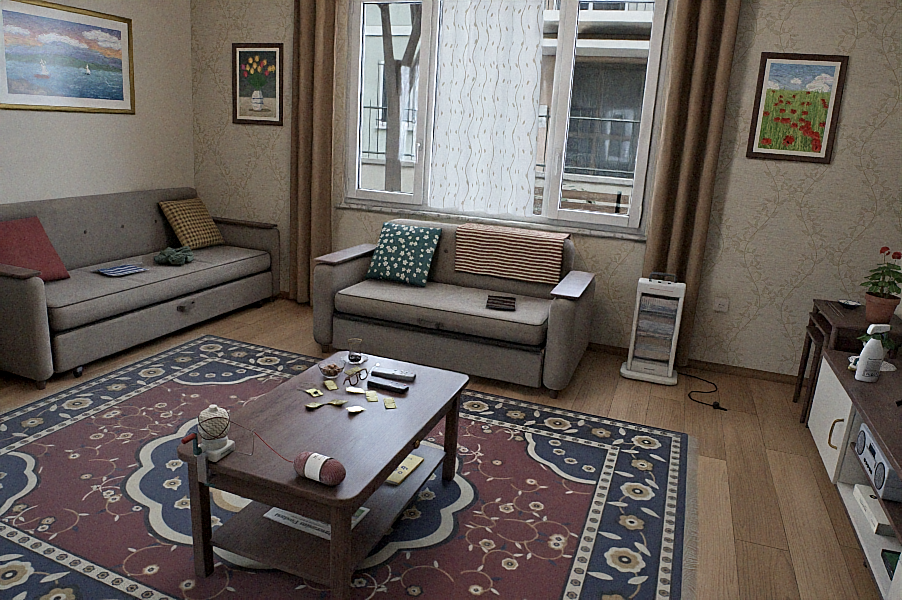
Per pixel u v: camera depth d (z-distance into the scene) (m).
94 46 4.075
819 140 3.526
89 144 4.171
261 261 4.665
